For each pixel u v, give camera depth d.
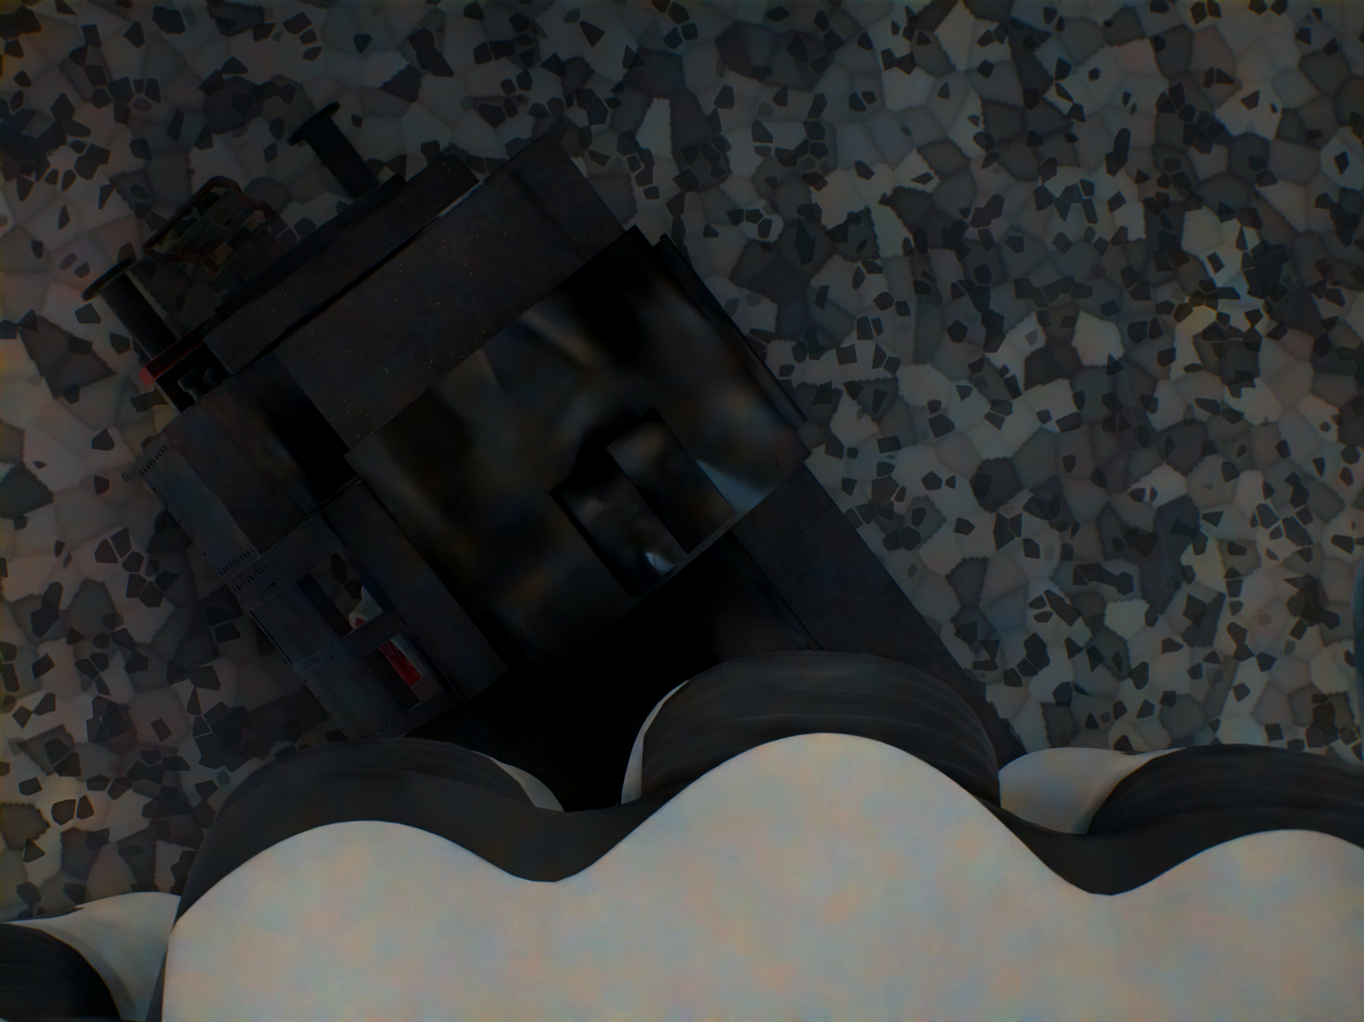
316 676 0.229
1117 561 0.268
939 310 0.266
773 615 0.222
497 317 0.215
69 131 0.248
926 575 0.263
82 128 0.248
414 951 0.132
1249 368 0.273
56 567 0.245
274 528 0.218
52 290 0.247
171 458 0.221
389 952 0.132
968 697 0.230
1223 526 0.271
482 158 0.257
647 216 0.260
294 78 0.253
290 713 0.248
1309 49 0.278
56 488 0.245
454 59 0.257
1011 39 0.270
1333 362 0.275
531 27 0.259
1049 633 0.266
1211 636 0.270
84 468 0.246
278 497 0.218
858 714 0.142
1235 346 0.273
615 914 0.135
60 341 0.246
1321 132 0.277
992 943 0.133
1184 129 0.274
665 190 0.261
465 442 0.204
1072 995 0.132
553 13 0.260
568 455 0.205
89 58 0.249
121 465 0.247
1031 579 0.266
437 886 0.135
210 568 0.248
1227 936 0.134
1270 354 0.274
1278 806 0.141
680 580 0.217
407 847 0.136
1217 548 0.271
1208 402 0.272
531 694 0.221
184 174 0.250
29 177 0.247
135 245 0.249
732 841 0.135
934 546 0.264
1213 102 0.275
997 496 0.266
